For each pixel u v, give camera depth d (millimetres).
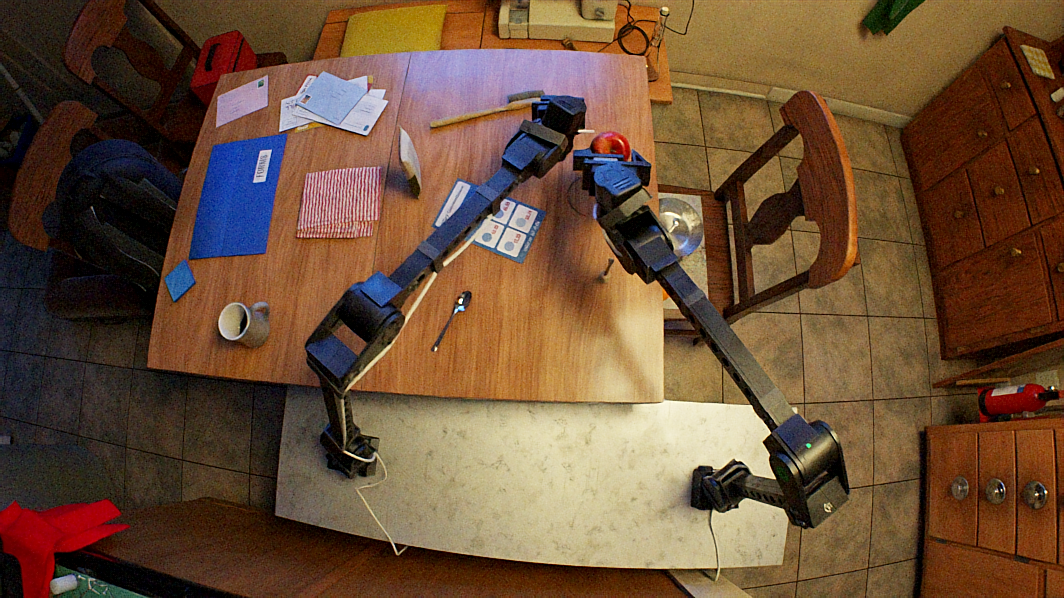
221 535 1155
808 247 1846
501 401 1132
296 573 983
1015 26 1224
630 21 1551
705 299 703
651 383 979
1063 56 1163
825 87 1863
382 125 1117
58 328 1758
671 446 1107
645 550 1050
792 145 1958
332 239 1050
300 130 1117
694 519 1065
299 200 1073
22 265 1838
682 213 1380
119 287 1582
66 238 1653
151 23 1452
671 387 1720
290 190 1080
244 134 1122
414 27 1436
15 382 1689
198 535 1101
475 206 790
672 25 1659
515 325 1006
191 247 1043
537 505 1077
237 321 970
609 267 953
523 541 1057
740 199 1264
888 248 1850
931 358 1735
